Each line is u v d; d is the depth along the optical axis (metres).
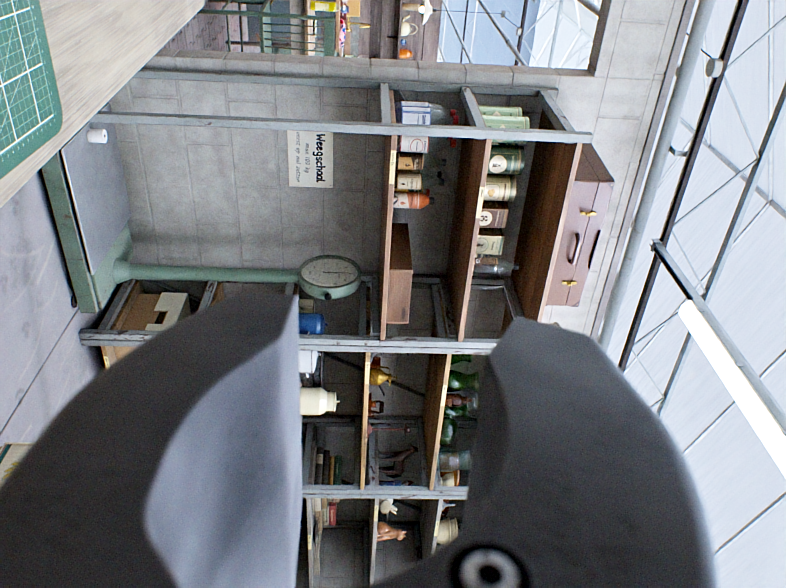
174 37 4.052
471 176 2.628
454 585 0.063
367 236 3.166
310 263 2.988
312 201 3.052
